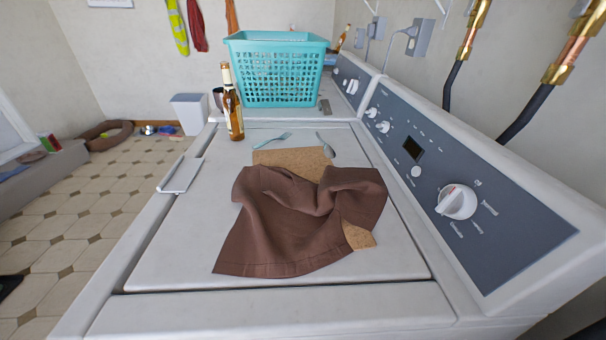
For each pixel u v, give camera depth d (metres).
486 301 0.313
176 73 2.540
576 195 0.272
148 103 2.709
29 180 1.704
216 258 0.370
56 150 1.916
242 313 0.304
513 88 0.475
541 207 0.275
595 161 0.349
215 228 0.421
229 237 0.403
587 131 0.358
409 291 0.336
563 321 0.392
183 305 0.310
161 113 2.788
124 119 2.802
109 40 2.324
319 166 0.599
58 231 1.497
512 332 0.346
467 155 0.386
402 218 0.463
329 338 0.314
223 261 0.363
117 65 2.459
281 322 0.297
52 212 1.632
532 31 0.437
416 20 0.755
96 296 0.317
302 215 0.448
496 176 0.333
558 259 0.252
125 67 2.475
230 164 0.600
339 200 0.449
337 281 0.349
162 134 2.568
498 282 0.302
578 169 0.369
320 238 0.385
